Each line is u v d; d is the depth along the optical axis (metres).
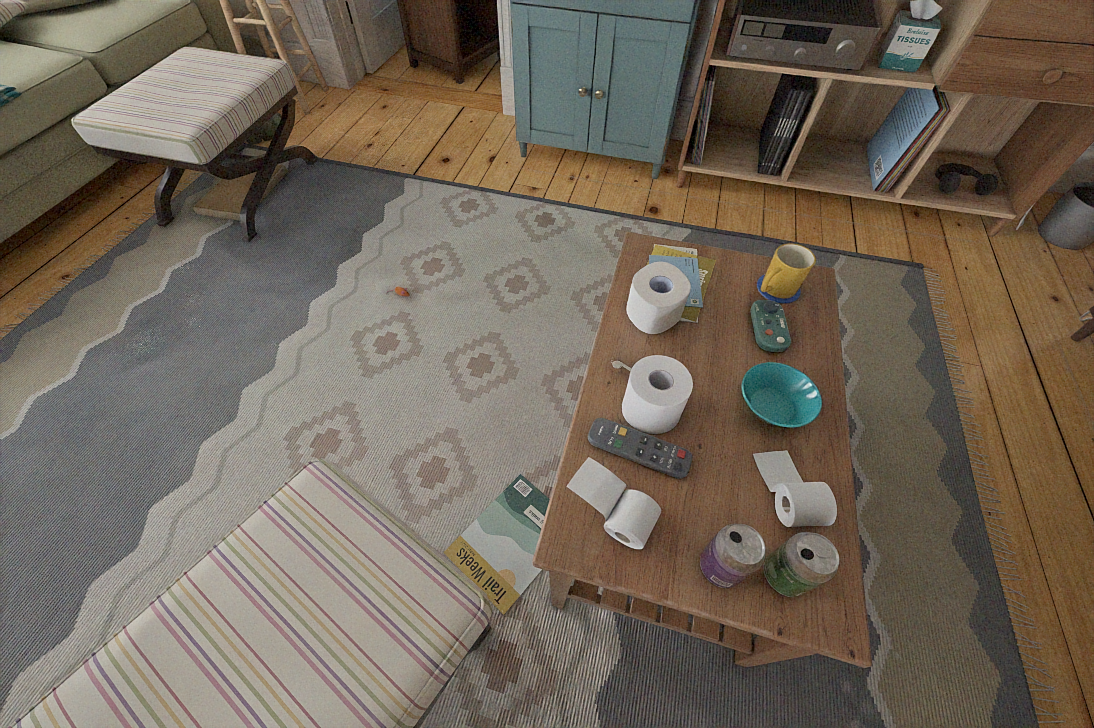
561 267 1.824
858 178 1.981
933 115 1.697
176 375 1.532
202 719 0.704
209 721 0.703
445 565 0.829
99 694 0.720
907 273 1.815
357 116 2.443
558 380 1.529
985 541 1.259
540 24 1.786
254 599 0.791
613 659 1.097
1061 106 1.769
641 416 0.896
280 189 2.086
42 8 1.972
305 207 2.017
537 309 1.702
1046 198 2.081
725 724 1.032
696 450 0.909
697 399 0.973
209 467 1.356
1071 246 1.882
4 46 1.814
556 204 2.048
